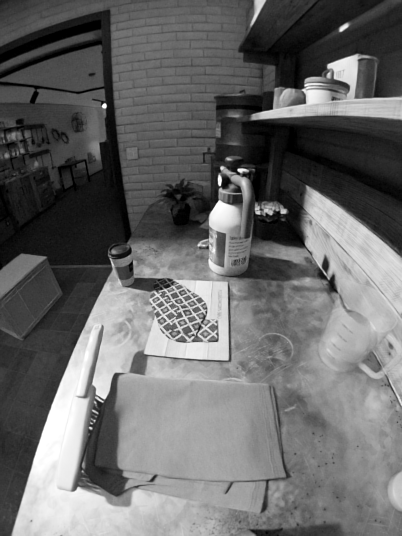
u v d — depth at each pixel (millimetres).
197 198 862
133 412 295
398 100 109
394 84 285
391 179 367
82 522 158
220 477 223
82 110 5269
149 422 285
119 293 556
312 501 189
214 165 1059
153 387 325
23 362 1207
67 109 4521
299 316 492
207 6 870
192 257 699
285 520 174
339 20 325
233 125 1021
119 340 434
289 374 371
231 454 248
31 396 1019
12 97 2372
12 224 2988
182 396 319
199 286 576
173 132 1385
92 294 1849
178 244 767
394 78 279
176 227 882
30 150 3510
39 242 2710
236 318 492
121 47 1006
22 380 1095
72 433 223
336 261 562
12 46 827
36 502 163
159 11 876
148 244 769
